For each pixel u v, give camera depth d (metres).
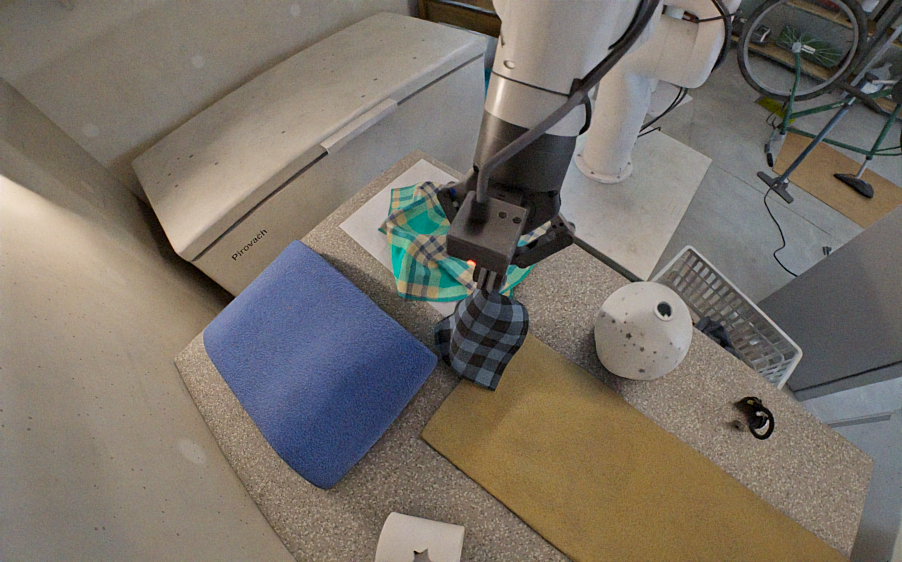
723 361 0.437
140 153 0.950
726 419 0.399
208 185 0.764
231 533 0.308
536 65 0.193
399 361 0.413
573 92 0.199
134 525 0.222
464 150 1.351
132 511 0.230
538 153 0.229
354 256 0.563
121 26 0.725
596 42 0.184
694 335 0.460
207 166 0.804
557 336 0.477
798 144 1.940
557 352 0.461
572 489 0.371
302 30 1.136
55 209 0.462
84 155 0.780
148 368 0.414
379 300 0.521
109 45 0.728
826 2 1.993
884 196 1.684
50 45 0.631
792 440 0.374
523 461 0.392
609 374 0.445
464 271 0.522
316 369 0.401
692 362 0.442
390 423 0.412
